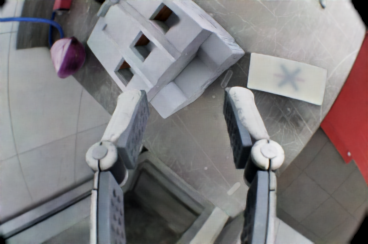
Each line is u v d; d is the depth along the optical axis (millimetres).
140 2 103
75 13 296
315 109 140
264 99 166
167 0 95
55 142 662
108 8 116
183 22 96
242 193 201
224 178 210
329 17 107
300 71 138
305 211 934
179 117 223
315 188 879
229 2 157
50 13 348
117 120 74
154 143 254
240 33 161
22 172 558
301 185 931
